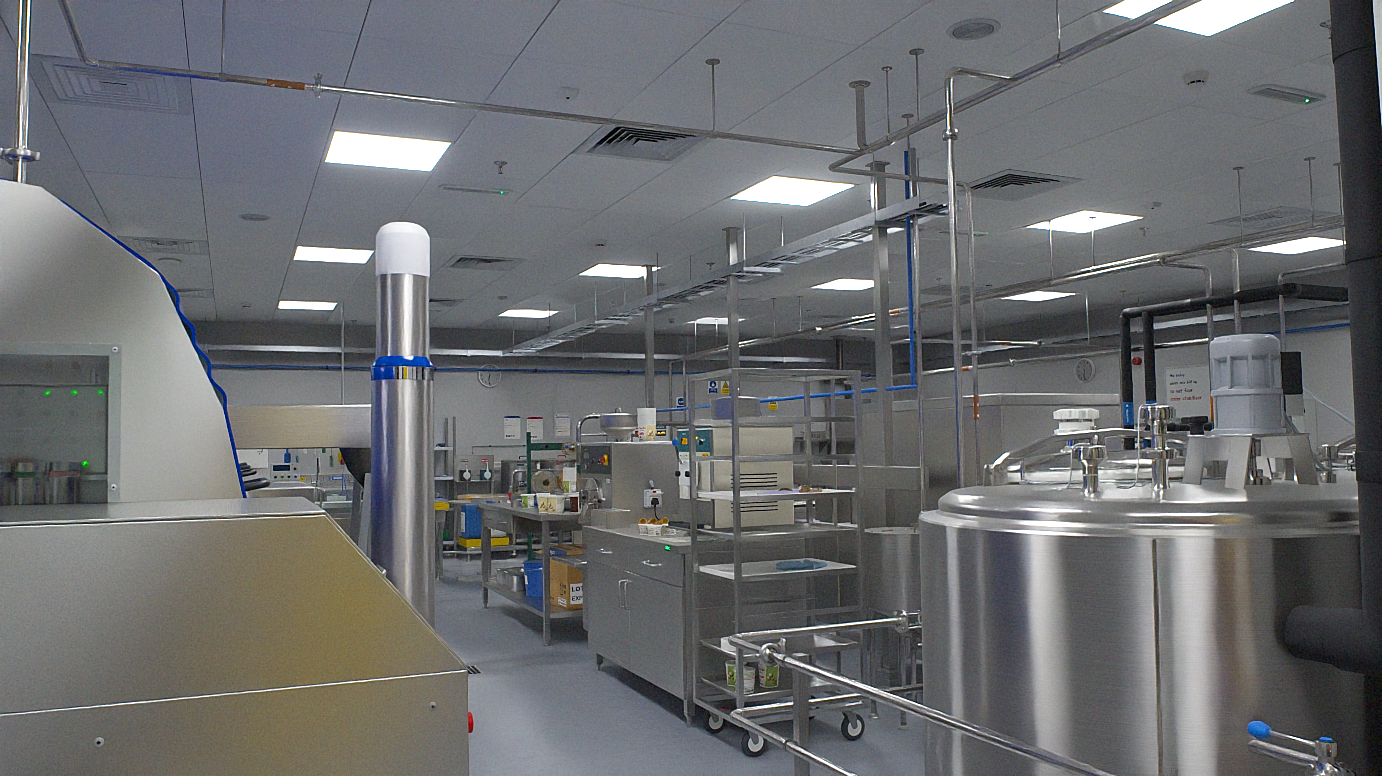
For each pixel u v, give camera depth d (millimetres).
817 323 13145
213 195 6037
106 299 1689
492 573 10823
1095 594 1915
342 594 1361
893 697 2181
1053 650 1965
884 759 4252
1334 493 1969
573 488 7514
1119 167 5749
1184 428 7007
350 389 12421
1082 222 7210
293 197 6132
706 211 6717
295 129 4830
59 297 1661
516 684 5724
